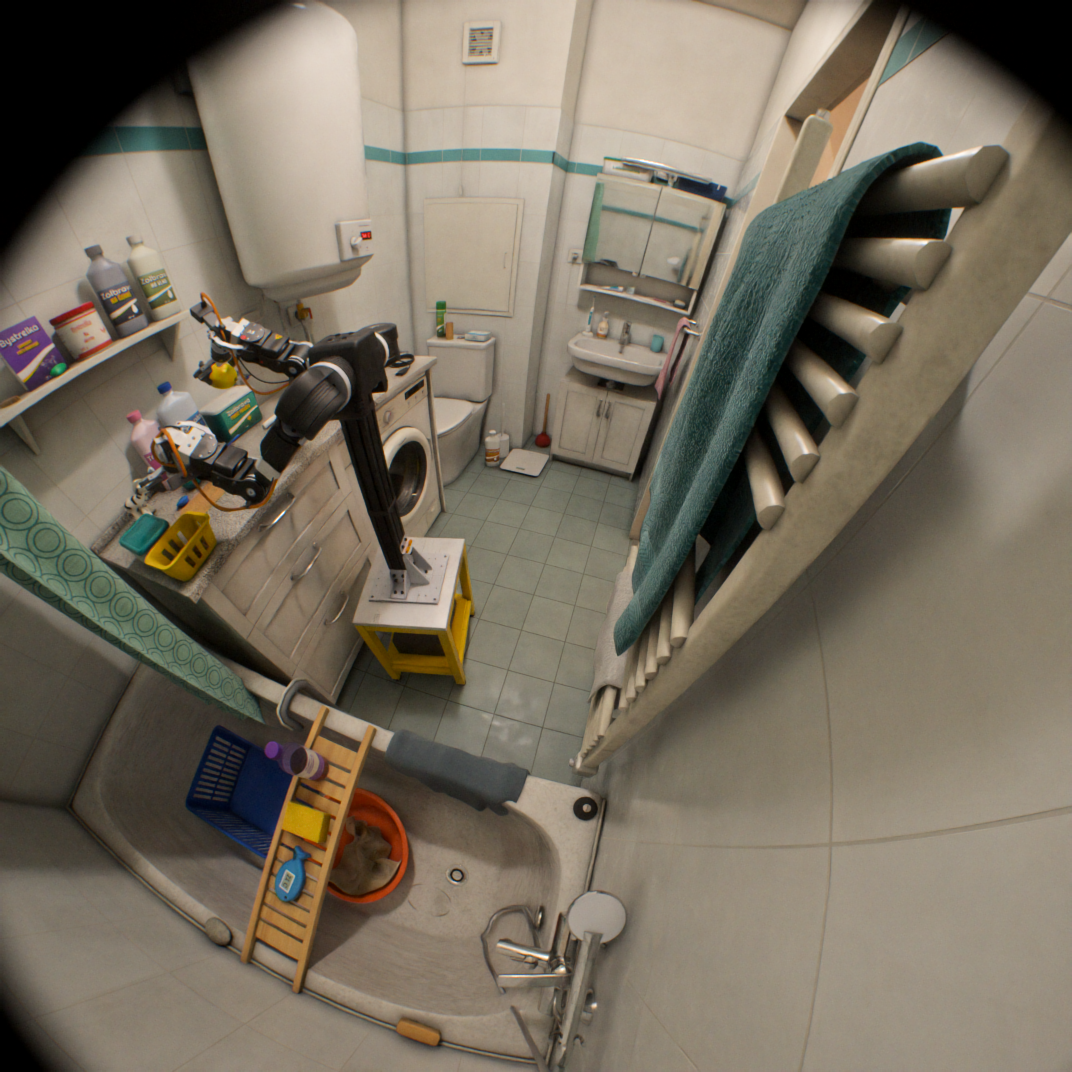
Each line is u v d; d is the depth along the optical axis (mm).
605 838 700
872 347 100
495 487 2053
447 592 1097
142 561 470
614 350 1697
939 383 90
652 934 331
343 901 811
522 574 1765
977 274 51
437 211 962
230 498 624
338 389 457
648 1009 257
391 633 1486
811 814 190
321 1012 383
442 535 1805
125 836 424
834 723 198
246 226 362
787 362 180
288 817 575
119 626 326
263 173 275
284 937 462
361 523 1124
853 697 187
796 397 219
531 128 652
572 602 1734
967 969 59
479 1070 387
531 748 1368
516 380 1834
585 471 2271
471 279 1291
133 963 204
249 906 545
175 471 411
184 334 470
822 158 418
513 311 1458
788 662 273
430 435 1440
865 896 122
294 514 780
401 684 1386
